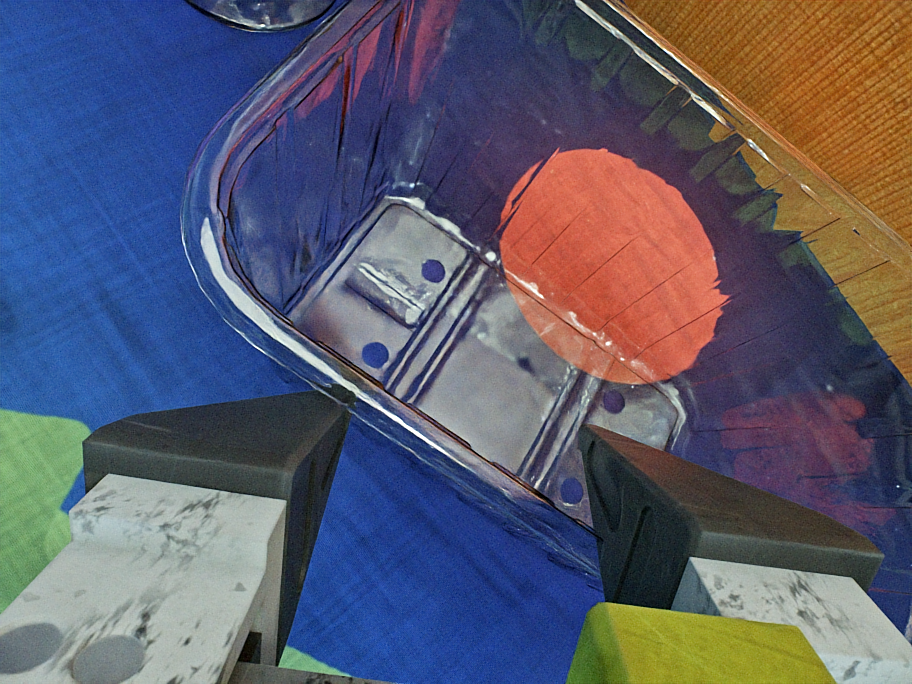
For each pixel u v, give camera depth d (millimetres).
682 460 110
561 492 219
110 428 74
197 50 221
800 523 80
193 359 191
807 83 259
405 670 186
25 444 170
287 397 112
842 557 75
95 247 191
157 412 86
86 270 188
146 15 218
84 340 182
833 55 245
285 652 177
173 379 188
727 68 283
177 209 203
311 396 116
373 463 201
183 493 71
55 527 167
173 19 221
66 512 169
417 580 195
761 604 68
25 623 55
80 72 205
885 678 63
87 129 200
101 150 200
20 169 190
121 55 211
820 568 75
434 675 188
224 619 59
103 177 198
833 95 253
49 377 177
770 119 280
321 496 101
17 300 179
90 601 58
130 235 195
